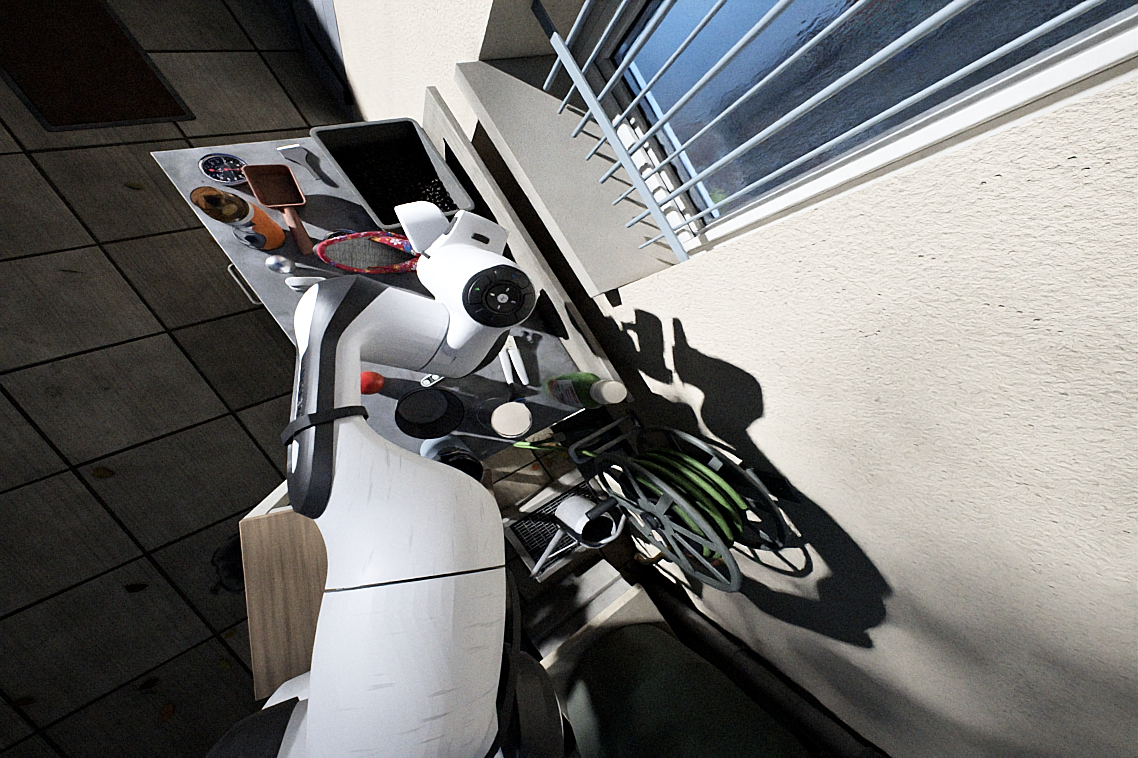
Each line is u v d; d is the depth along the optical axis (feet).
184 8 4.558
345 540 0.729
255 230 1.994
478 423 2.489
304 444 0.784
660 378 2.644
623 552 5.932
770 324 1.684
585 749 3.521
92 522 3.676
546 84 2.268
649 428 2.676
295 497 0.760
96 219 3.986
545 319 2.938
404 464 0.824
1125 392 0.964
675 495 1.984
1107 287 0.893
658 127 1.854
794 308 1.550
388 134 2.481
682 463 2.387
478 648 0.669
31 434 3.594
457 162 2.621
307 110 4.955
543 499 5.160
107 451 3.784
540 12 1.983
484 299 1.036
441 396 2.543
